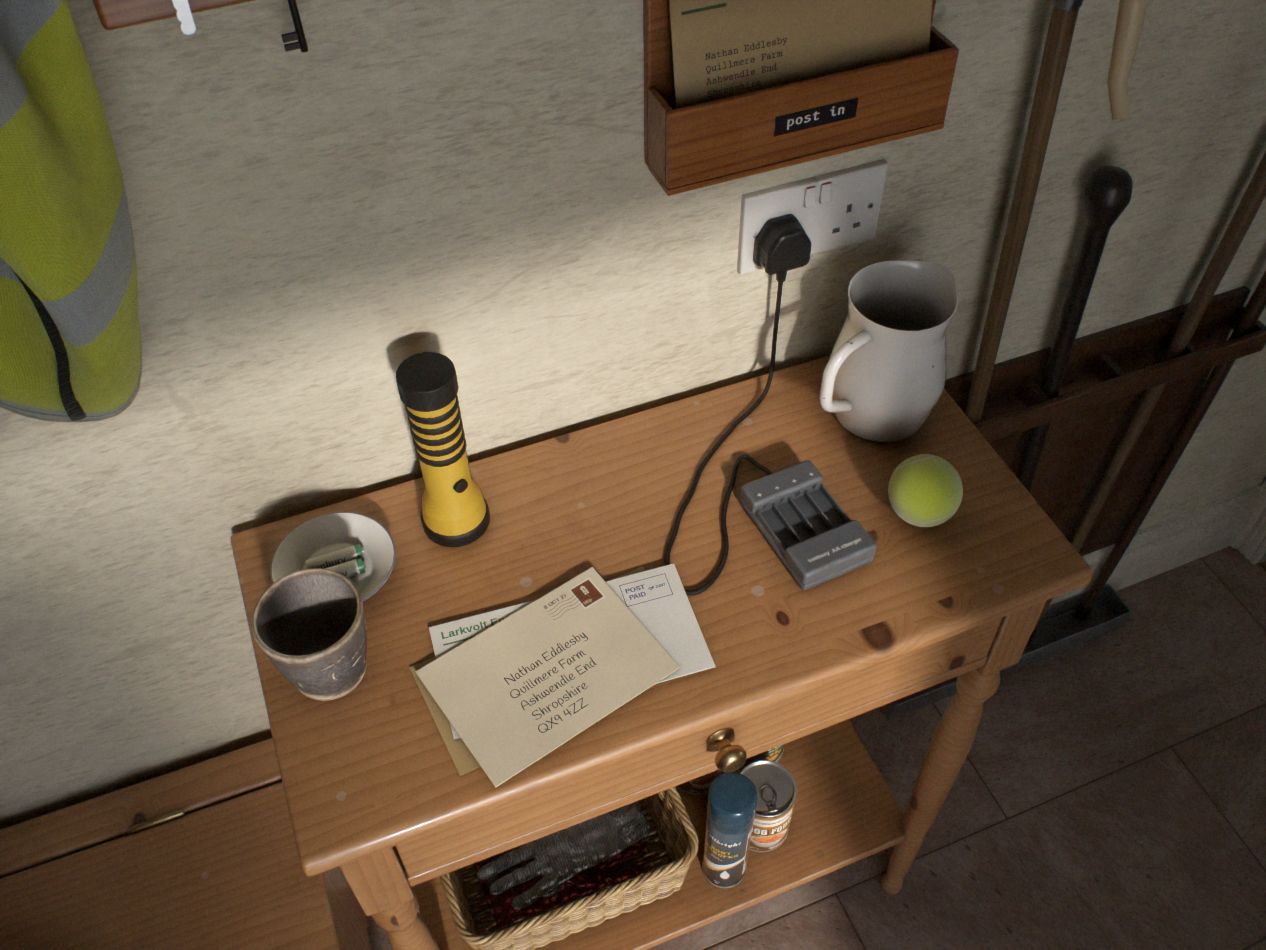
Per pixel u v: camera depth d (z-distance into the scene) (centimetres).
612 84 88.2
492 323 100.9
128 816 123.1
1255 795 170.7
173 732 125.1
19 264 61.1
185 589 109.8
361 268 91.4
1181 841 166.1
